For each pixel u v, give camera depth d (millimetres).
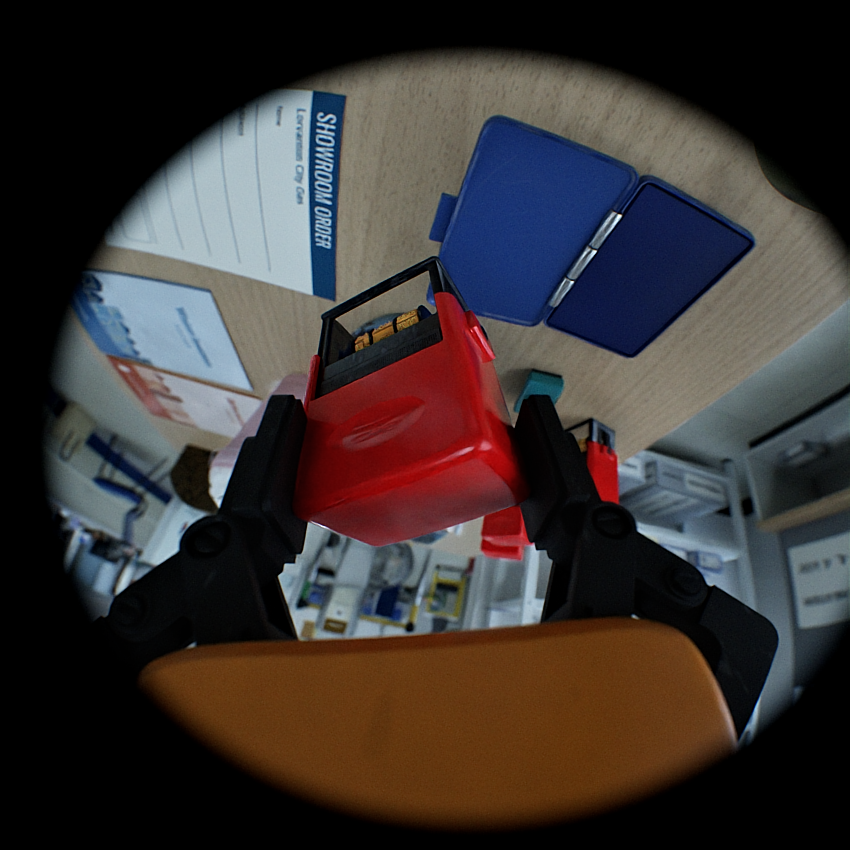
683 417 327
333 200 205
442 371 94
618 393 315
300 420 100
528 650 57
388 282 137
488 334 282
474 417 82
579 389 319
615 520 85
